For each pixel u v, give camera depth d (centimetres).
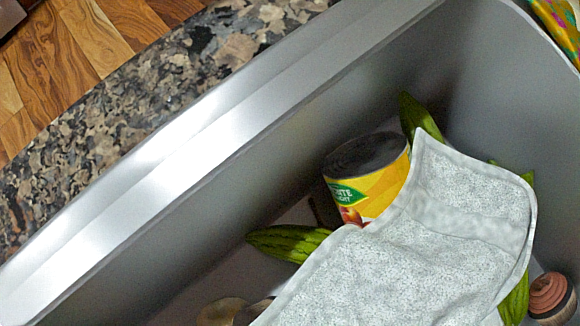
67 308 18.4
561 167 27.9
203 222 23.9
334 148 34.1
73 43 126.3
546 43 22.4
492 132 33.8
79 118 19.9
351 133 34.3
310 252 31.4
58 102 119.4
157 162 19.0
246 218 31.5
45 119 117.6
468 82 32.5
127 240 18.0
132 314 30.7
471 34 27.7
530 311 33.4
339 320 27.9
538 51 23.6
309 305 29.4
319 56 20.8
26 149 19.3
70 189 18.8
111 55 124.5
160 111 20.0
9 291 16.7
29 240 17.6
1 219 18.1
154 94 20.3
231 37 21.4
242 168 21.1
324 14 21.5
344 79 21.3
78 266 17.4
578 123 23.7
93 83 121.4
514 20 23.7
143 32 127.1
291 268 37.2
